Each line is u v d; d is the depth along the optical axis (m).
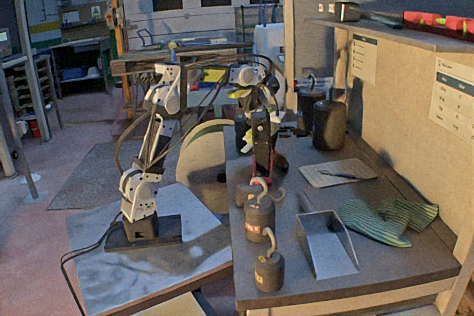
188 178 1.665
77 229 0.950
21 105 4.722
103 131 3.708
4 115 2.852
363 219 0.760
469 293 1.128
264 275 0.569
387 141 1.004
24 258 1.766
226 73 0.863
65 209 2.252
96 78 5.796
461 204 0.659
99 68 5.231
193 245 0.874
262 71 0.967
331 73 1.668
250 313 0.593
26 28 3.029
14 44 3.137
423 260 0.622
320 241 0.702
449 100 0.677
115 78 5.783
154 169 0.835
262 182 0.679
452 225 0.693
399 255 0.644
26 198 2.396
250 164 1.058
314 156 1.086
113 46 5.595
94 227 0.958
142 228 0.869
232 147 1.186
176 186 1.164
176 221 0.959
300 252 0.680
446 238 0.673
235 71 0.917
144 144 0.873
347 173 0.961
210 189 1.699
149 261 0.822
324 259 0.651
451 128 0.680
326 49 1.617
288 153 1.117
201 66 0.823
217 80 0.883
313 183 0.921
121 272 0.785
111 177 2.664
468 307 1.103
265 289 0.582
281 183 0.941
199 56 3.800
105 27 5.430
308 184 0.928
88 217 1.007
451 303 0.644
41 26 5.312
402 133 0.907
